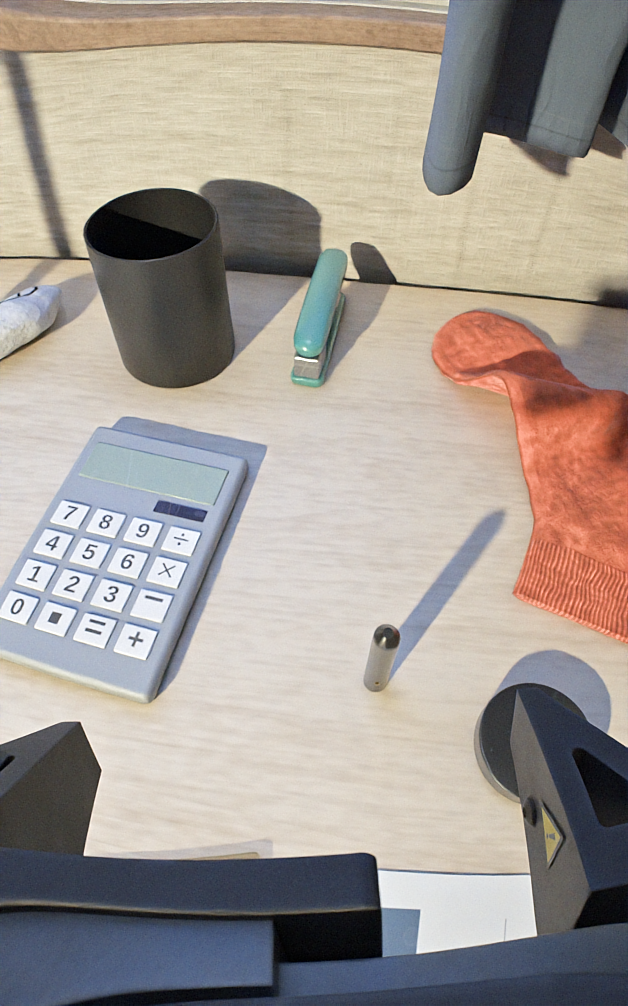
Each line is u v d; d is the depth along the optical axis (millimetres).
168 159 432
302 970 61
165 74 377
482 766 272
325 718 292
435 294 480
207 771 277
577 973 52
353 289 481
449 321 451
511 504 366
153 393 411
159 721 289
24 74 375
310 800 271
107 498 347
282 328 452
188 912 61
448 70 215
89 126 411
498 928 236
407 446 390
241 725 289
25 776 95
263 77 377
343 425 399
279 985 59
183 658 307
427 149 255
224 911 61
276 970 59
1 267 492
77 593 312
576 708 282
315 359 400
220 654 309
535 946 60
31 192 459
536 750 109
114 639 300
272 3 339
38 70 373
